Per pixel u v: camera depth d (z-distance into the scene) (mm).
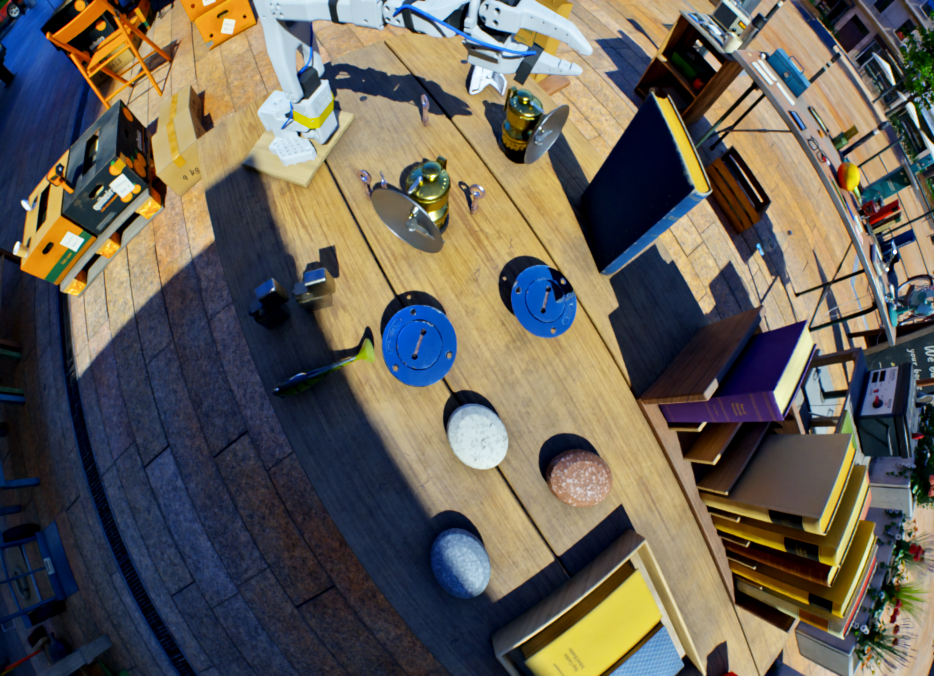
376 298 386
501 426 357
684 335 449
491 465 348
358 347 372
